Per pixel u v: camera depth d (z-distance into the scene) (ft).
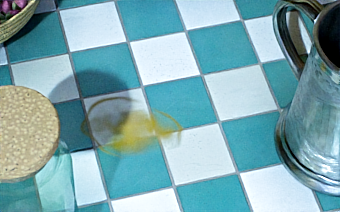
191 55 2.503
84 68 2.472
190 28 2.559
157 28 2.558
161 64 2.483
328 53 2.243
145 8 2.599
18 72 2.459
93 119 2.376
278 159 2.315
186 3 2.611
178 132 2.353
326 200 2.249
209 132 2.359
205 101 2.414
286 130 2.298
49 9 2.589
